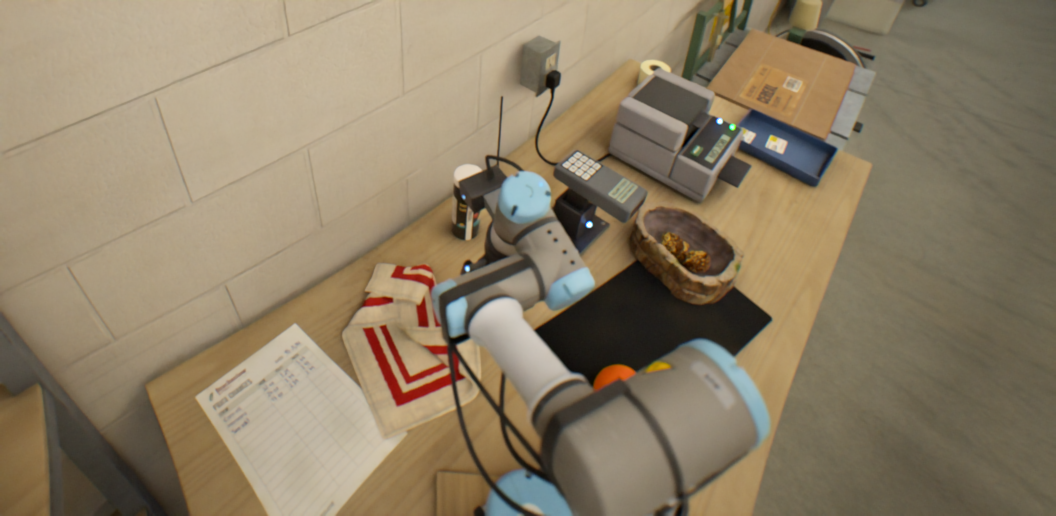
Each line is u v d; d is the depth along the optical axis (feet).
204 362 2.639
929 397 4.456
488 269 1.827
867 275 5.394
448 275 3.114
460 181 2.520
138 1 1.976
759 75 6.003
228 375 2.568
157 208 2.316
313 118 2.739
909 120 7.544
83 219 2.089
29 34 1.743
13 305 1.981
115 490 2.461
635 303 2.742
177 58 2.157
